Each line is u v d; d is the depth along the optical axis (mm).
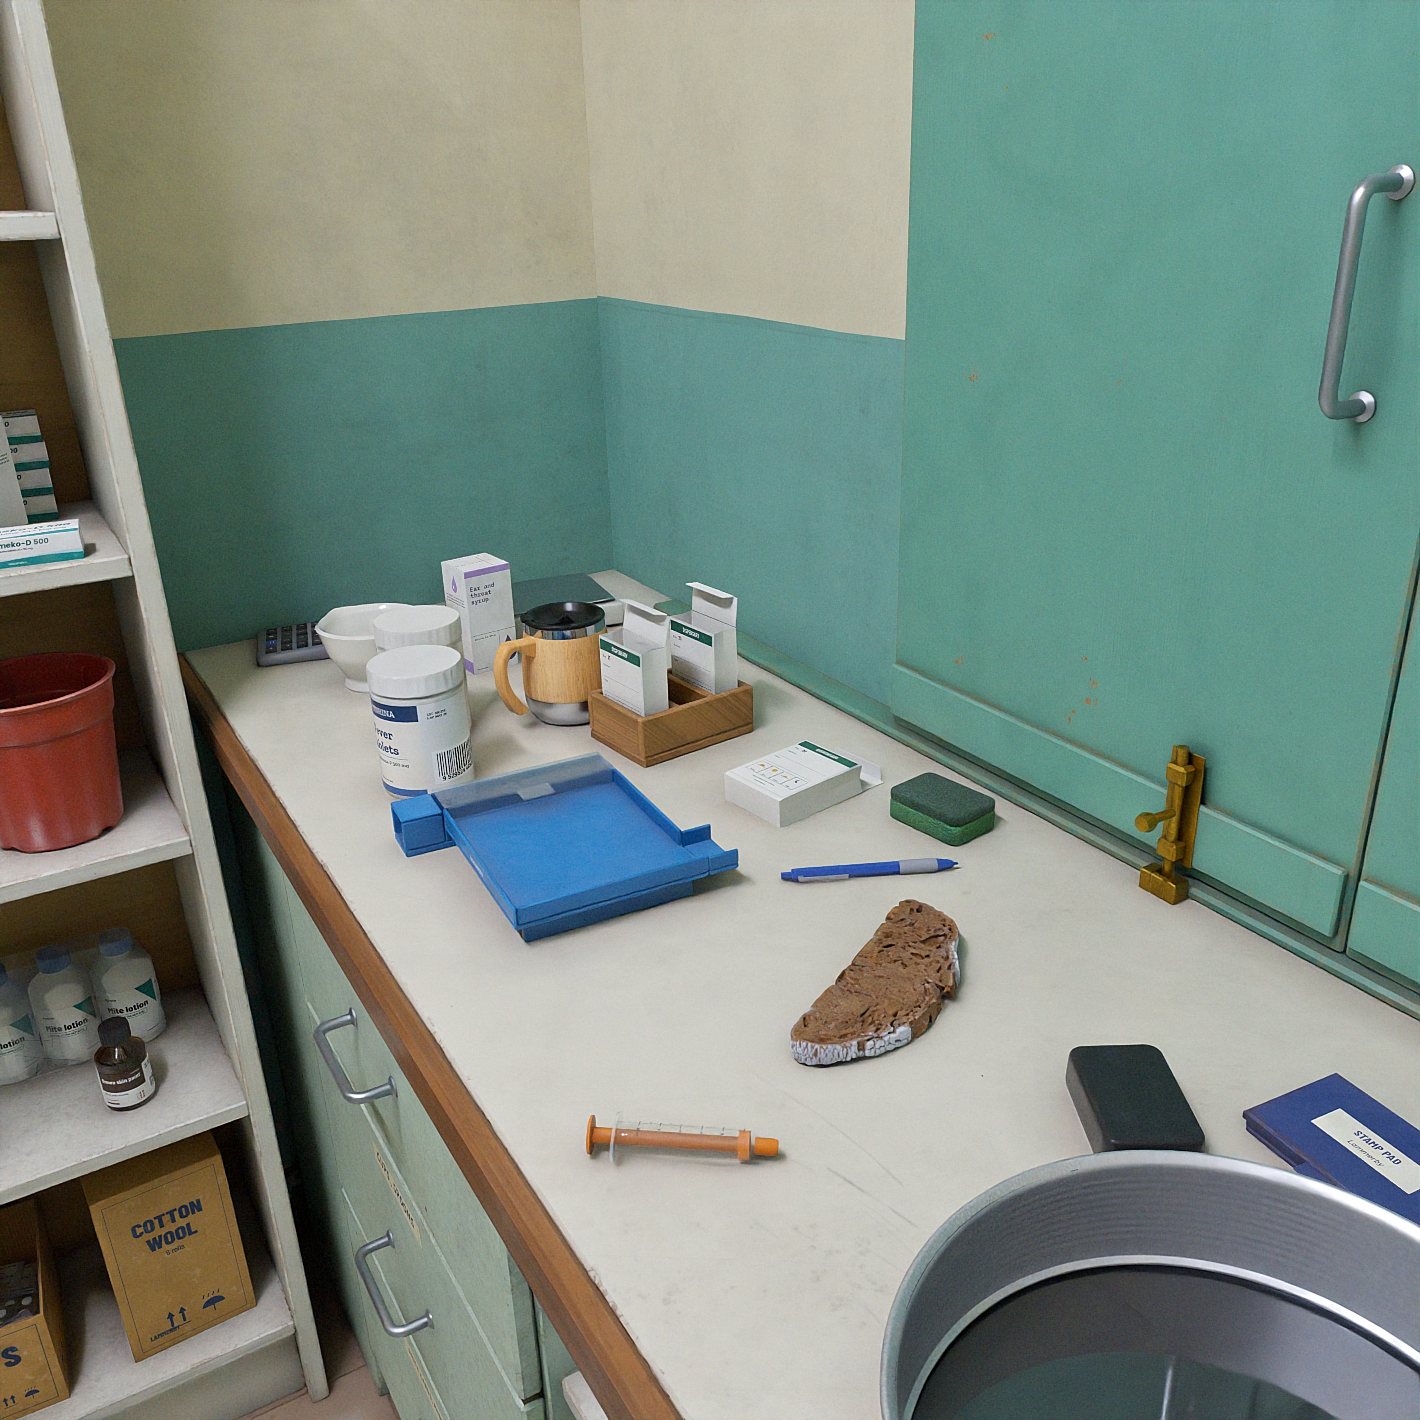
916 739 1170
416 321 1497
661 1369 573
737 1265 626
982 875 963
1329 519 770
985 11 911
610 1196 671
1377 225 705
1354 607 769
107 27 1251
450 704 1086
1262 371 787
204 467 1427
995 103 923
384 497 1545
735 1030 798
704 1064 768
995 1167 683
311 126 1373
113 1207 1399
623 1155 699
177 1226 1452
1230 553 837
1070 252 895
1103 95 841
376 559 1565
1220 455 826
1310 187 734
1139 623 917
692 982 846
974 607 1067
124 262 1323
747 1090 745
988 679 1072
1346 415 725
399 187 1439
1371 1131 680
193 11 1283
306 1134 1626
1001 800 1075
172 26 1278
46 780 1215
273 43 1329
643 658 1128
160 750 1343
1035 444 965
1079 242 886
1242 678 851
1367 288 718
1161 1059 719
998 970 849
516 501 1636
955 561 1075
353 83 1381
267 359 1425
